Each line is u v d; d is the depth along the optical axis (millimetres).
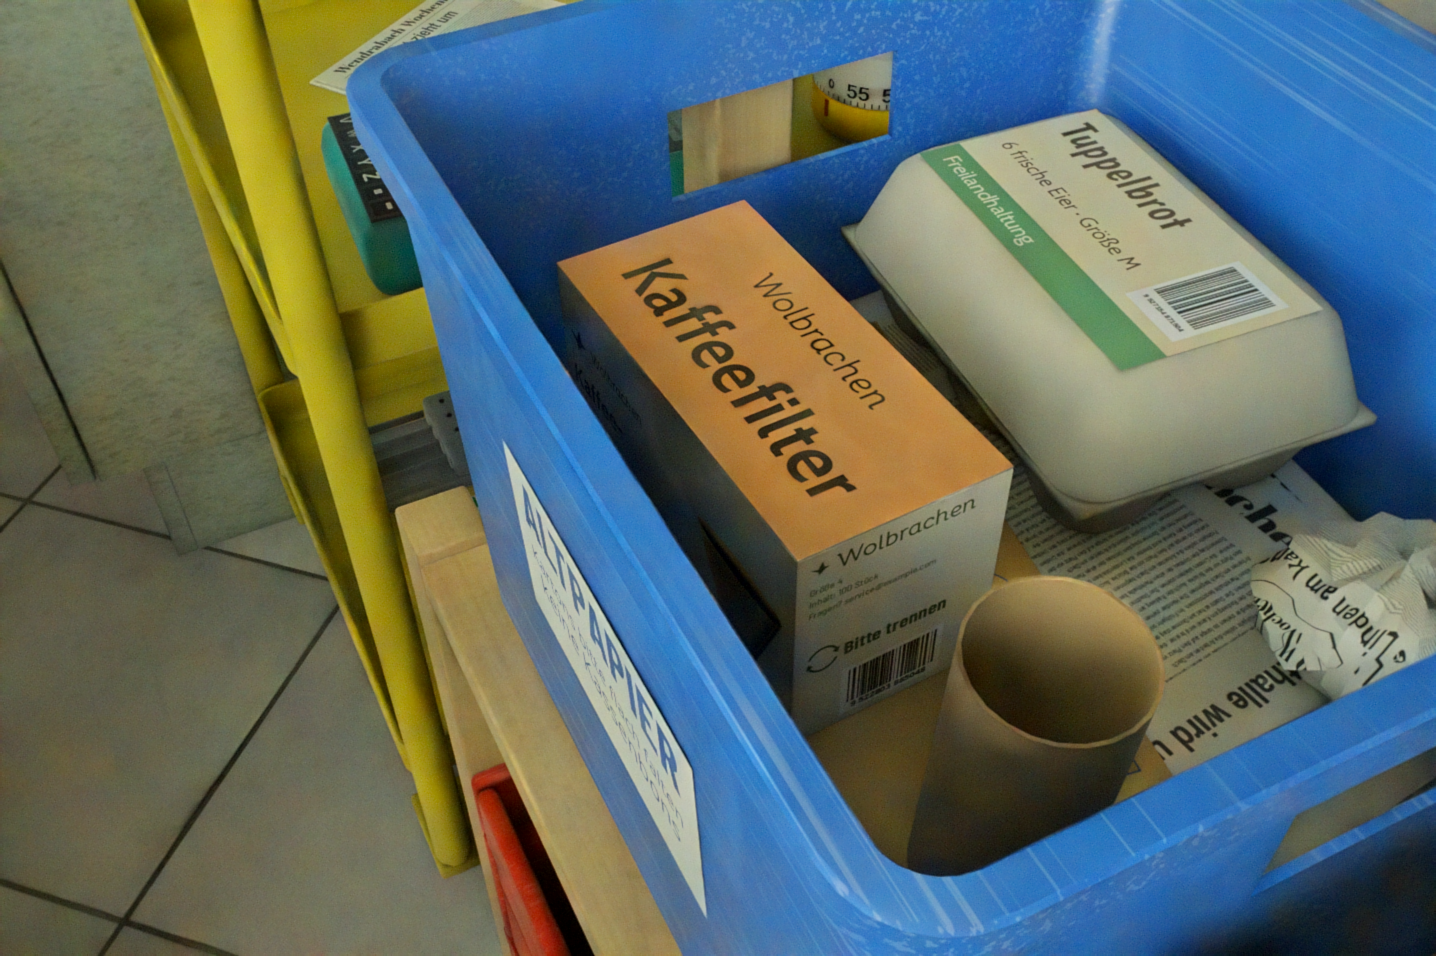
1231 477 467
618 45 467
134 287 1003
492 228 488
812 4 490
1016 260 455
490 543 552
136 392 1057
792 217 544
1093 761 303
